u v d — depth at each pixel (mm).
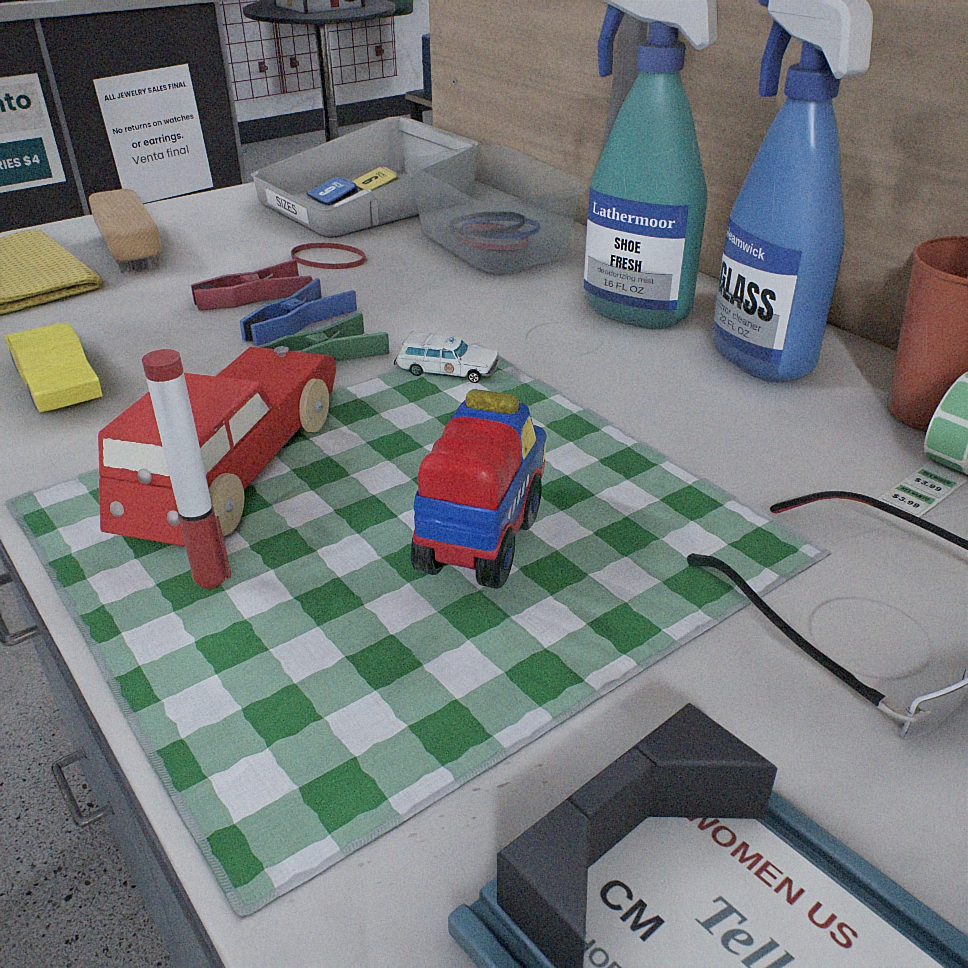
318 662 460
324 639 473
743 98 769
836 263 636
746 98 766
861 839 380
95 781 1141
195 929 366
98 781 1086
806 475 593
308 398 614
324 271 873
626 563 521
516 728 426
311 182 1066
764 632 477
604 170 722
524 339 754
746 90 764
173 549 534
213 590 505
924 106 654
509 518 495
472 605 493
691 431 637
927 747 418
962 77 628
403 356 694
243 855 374
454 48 1049
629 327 770
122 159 2136
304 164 1052
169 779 405
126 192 932
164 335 764
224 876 367
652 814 369
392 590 504
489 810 392
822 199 615
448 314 794
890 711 406
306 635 476
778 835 365
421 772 406
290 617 487
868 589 504
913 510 559
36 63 1952
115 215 877
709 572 515
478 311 798
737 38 754
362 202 941
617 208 723
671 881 349
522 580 510
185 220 989
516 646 468
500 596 499
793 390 682
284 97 4383
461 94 1067
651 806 366
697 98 805
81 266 855
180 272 873
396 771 407
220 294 798
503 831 384
